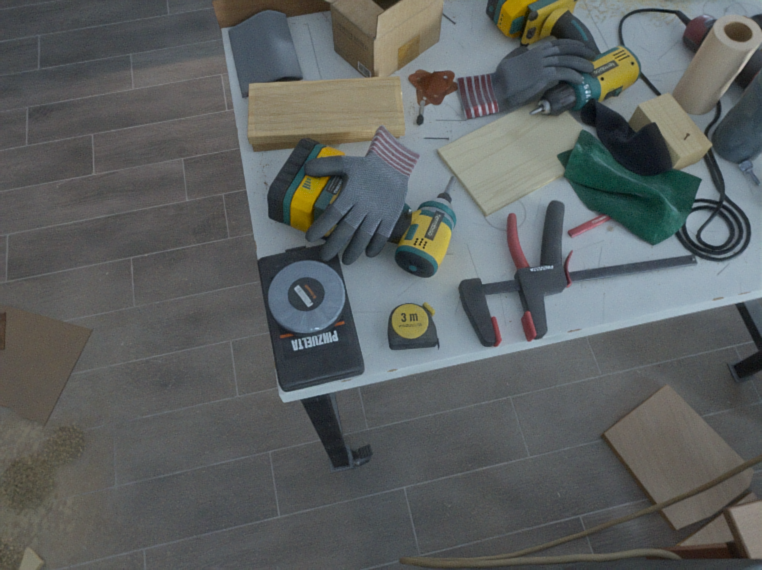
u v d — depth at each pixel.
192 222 2.022
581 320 0.847
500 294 0.864
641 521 1.639
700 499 1.634
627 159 0.950
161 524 1.636
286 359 0.792
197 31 2.375
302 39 1.064
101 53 2.329
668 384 1.794
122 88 2.258
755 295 0.887
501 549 1.610
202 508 1.653
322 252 0.824
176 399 1.776
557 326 0.844
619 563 1.292
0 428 1.742
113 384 1.795
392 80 0.979
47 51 2.333
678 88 0.989
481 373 1.808
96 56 2.323
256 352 1.835
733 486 1.648
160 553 1.607
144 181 2.088
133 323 1.874
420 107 0.993
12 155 2.133
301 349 0.798
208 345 1.846
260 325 1.871
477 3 1.100
